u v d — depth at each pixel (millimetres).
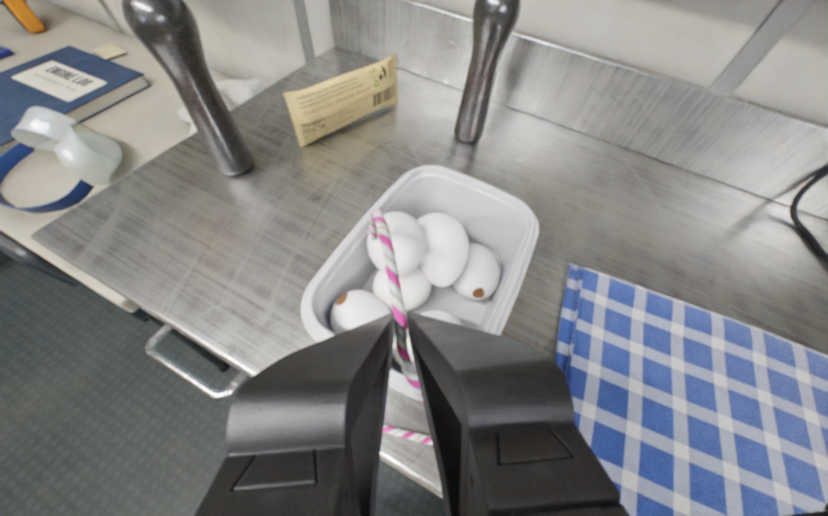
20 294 1160
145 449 940
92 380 1027
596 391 247
